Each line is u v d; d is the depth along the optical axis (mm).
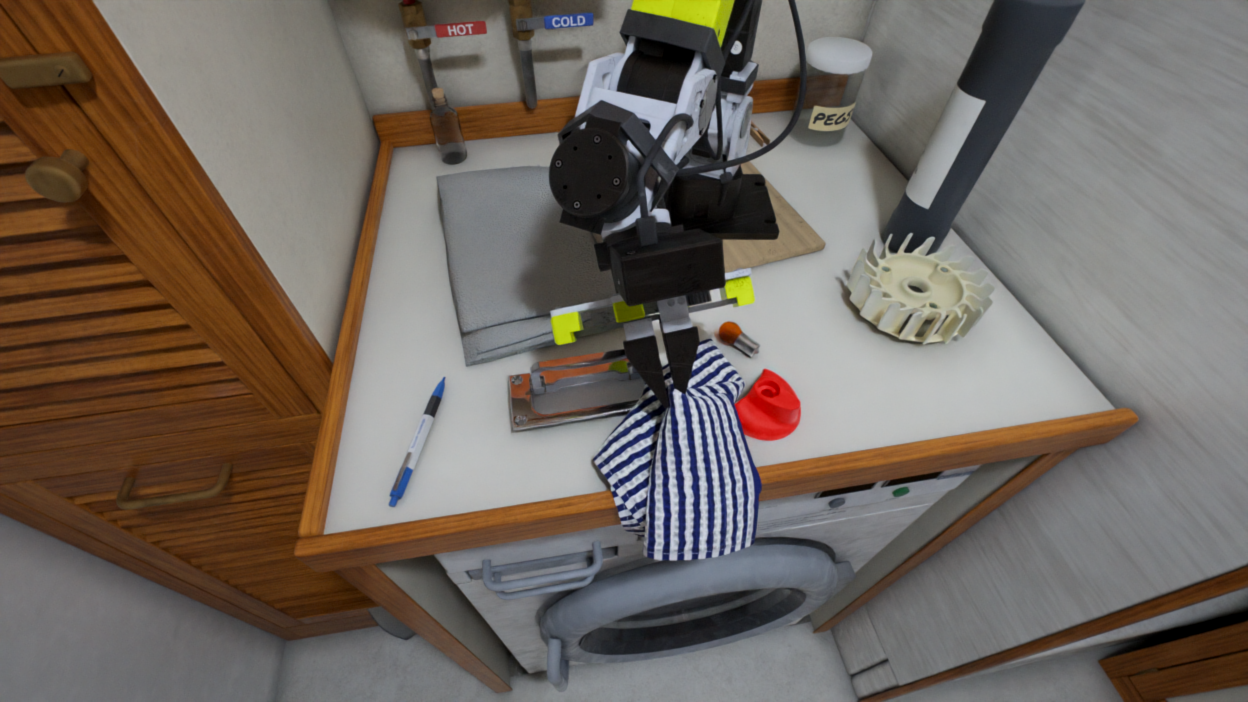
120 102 316
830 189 728
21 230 368
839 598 1044
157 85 333
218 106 397
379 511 444
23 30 281
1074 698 1096
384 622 1095
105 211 366
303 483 696
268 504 714
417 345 559
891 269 565
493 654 993
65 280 406
